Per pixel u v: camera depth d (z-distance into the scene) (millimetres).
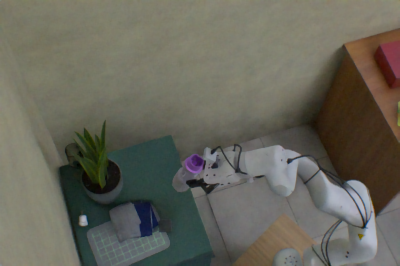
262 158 1517
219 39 2103
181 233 1994
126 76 2111
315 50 2422
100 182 1873
